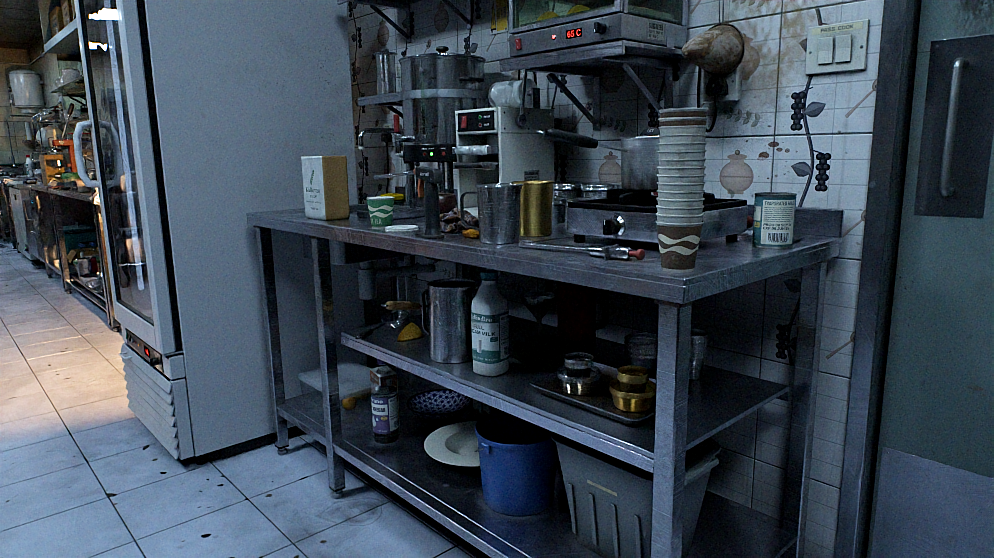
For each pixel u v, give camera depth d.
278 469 2.283
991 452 1.311
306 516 1.984
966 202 1.285
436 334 1.657
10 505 2.071
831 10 1.370
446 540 1.849
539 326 1.901
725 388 1.456
